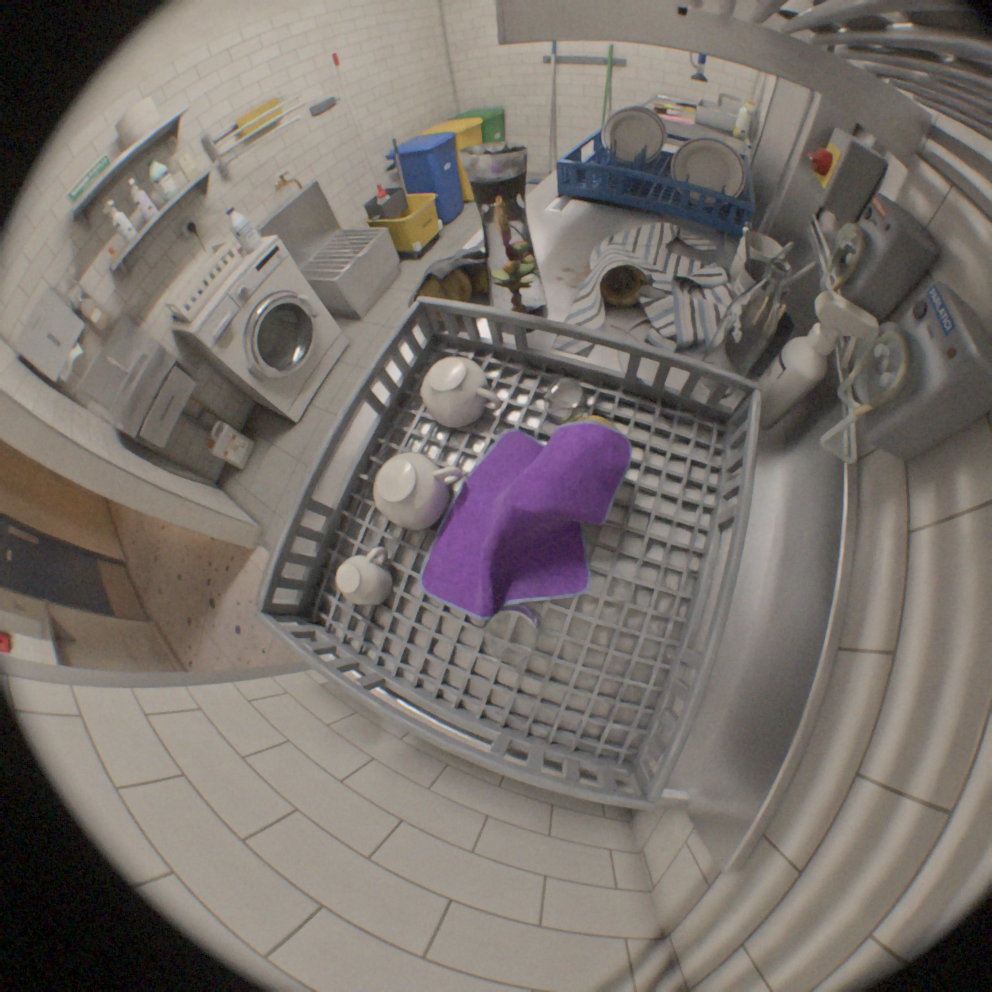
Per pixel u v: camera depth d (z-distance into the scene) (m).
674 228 0.628
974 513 0.120
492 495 0.419
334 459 0.459
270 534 1.274
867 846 0.059
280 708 0.329
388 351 0.417
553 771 0.293
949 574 0.129
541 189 0.757
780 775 0.177
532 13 0.252
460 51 1.350
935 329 0.135
